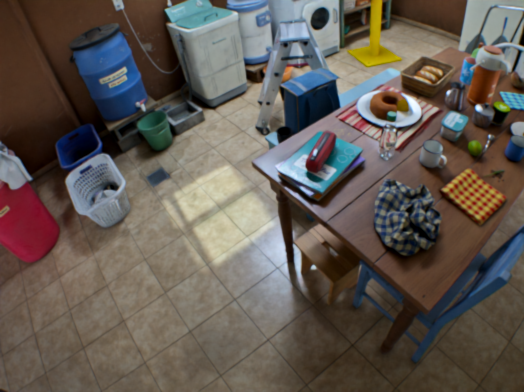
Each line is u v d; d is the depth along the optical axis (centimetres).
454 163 116.5
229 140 268.3
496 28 252.4
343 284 159.9
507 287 154.0
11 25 195.9
